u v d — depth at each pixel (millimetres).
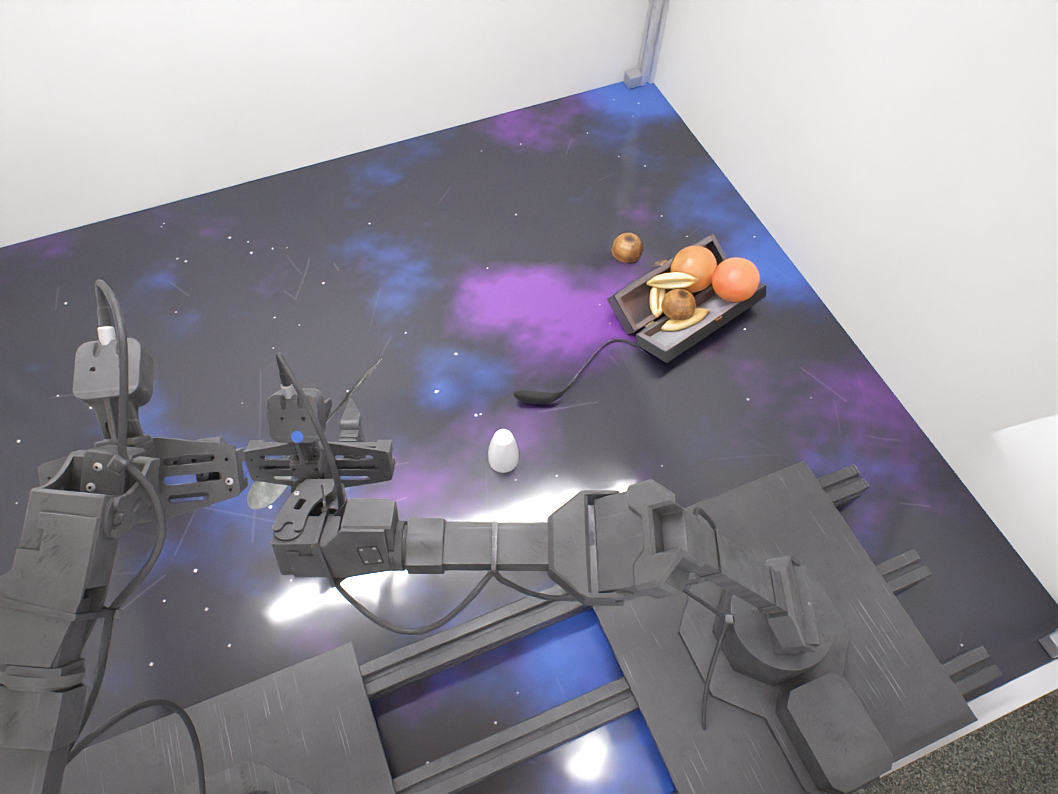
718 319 1220
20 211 1308
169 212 1397
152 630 1012
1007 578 1055
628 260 1336
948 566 1063
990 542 1081
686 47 1436
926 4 922
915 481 1129
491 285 1314
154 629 1012
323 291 1305
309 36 1250
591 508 1104
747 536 1035
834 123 1134
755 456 1149
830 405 1195
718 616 951
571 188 1435
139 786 876
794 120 1216
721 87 1373
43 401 1190
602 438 1163
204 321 1271
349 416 800
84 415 1178
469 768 894
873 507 1108
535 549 676
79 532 467
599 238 1371
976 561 1067
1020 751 1619
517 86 1500
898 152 1037
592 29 1457
